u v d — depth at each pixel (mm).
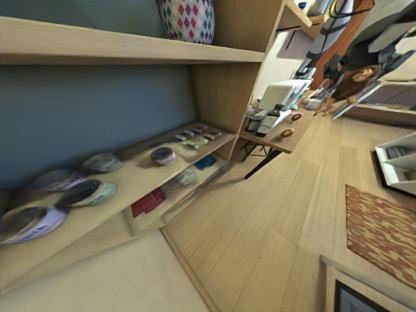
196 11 171
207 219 782
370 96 1924
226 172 1125
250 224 753
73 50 72
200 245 668
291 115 769
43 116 228
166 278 437
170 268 495
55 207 215
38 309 194
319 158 1275
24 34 58
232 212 817
